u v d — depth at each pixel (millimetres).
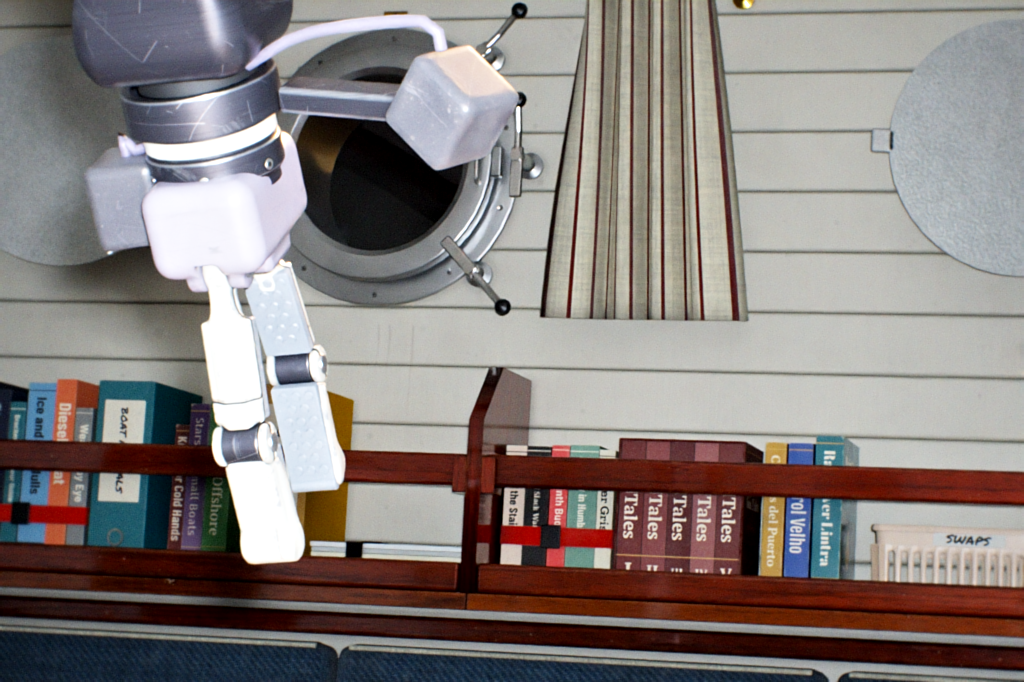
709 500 2811
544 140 3064
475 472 2819
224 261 694
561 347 3021
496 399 2873
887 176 2943
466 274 3018
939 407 2888
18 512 3005
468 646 3000
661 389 2980
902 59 2958
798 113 2983
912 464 2887
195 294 3162
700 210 2868
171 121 684
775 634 2832
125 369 3173
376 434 3070
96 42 677
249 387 708
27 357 3217
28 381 3207
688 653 2856
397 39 3127
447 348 3061
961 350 2891
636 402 2986
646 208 2943
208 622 3014
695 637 2851
